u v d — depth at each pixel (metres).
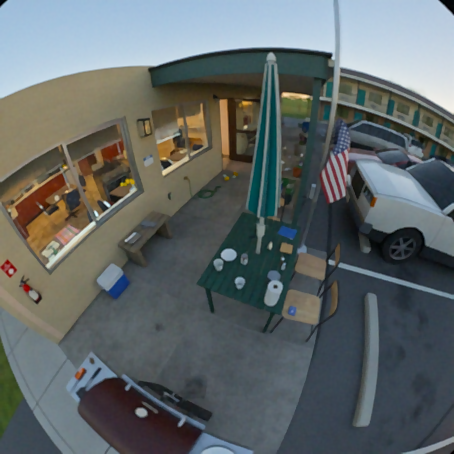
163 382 1.504
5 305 0.951
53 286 1.597
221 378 1.556
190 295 2.353
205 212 3.732
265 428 1.102
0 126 0.628
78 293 1.976
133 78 1.788
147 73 1.937
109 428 0.475
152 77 2.025
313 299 1.728
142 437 0.482
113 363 1.600
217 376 1.574
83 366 0.887
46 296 1.499
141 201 2.799
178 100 2.754
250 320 2.058
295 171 2.860
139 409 0.640
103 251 2.309
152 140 2.595
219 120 4.276
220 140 4.653
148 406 0.708
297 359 1.638
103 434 0.447
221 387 1.480
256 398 1.366
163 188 3.211
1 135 0.676
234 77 2.393
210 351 1.792
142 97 2.078
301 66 1.336
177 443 0.501
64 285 1.754
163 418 0.656
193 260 2.808
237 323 2.040
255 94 6.045
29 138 0.976
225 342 1.868
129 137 2.191
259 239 1.764
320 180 1.914
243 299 1.506
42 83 0.818
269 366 1.621
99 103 1.552
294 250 1.887
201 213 3.713
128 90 1.821
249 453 0.535
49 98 0.980
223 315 2.127
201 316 2.125
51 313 1.561
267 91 0.917
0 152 0.730
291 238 2.020
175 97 2.659
